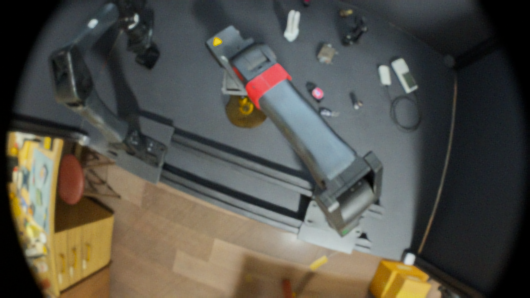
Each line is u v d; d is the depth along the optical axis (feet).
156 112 2.479
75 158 3.541
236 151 2.464
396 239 2.428
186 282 5.023
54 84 1.001
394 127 2.473
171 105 2.482
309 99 2.482
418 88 2.491
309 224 2.254
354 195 1.051
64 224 3.117
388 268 4.527
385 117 2.477
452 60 2.390
